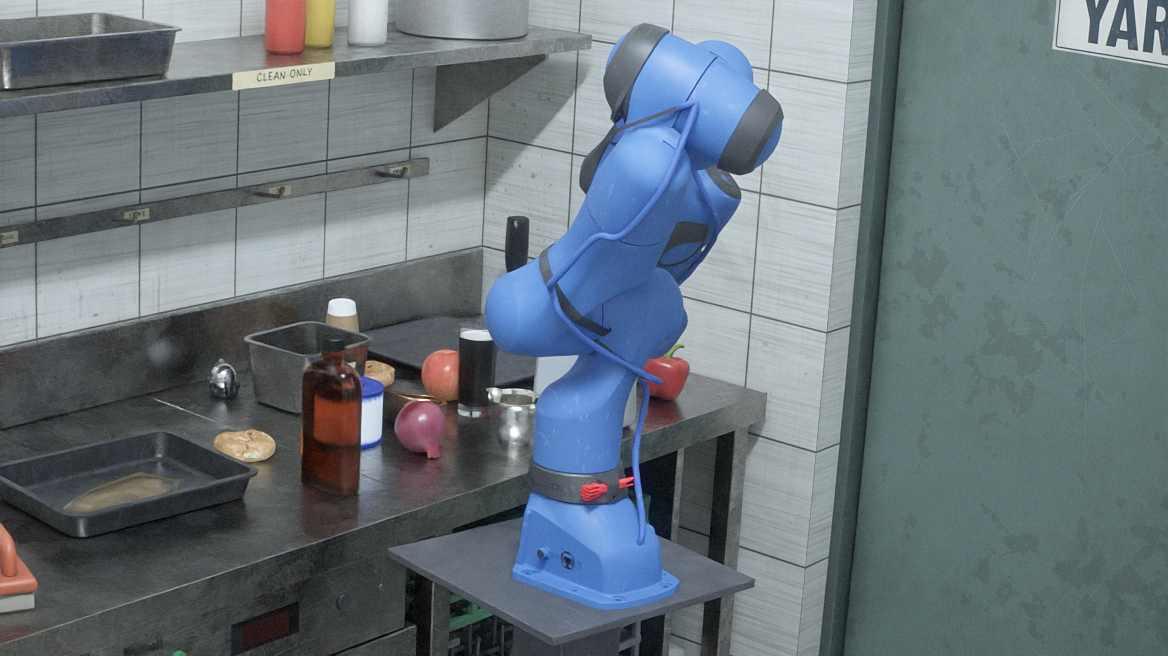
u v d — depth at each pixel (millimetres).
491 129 3810
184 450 2966
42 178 3062
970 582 3442
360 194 3595
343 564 2773
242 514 2807
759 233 3471
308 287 3520
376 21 3257
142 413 3195
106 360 3208
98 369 3198
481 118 3797
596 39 3623
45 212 3079
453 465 3054
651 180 2402
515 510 3580
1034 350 3299
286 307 3489
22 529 2695
